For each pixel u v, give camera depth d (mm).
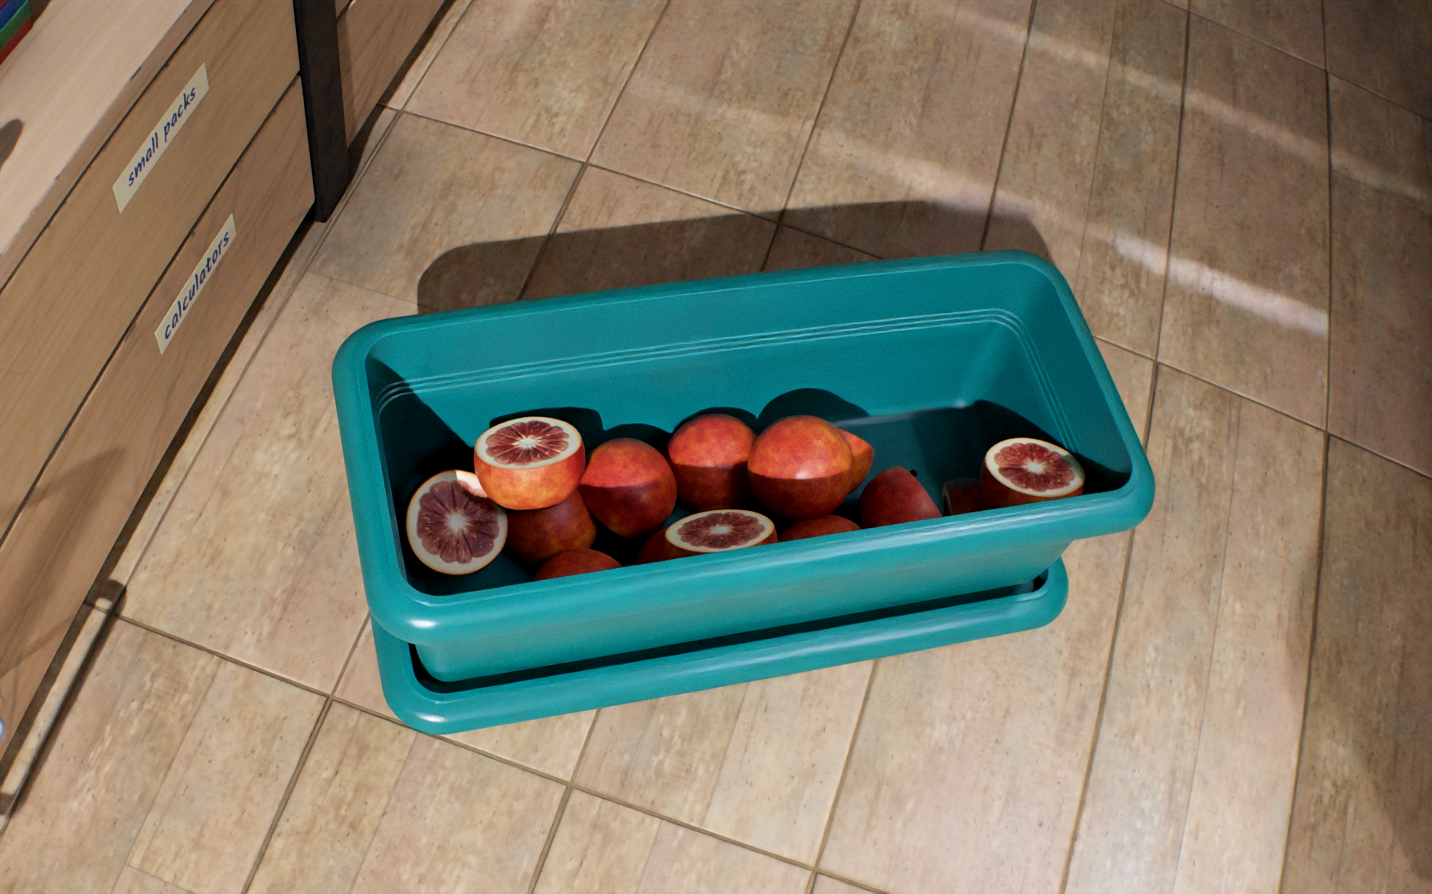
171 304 883
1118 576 1006
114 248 778
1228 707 965
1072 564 1008
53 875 865
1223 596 1005
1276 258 1164
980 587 962
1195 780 939
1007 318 963
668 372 949
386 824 896
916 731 944
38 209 680
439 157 1139
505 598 784
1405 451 1081
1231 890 905
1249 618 999
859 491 1012
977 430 1038
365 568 796
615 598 793
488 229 1108
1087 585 1001
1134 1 1309
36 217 681
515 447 907
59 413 786
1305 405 1092
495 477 892
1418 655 995
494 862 889
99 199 739
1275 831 925
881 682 958
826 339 949
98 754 902
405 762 914
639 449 948
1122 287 1130
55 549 842
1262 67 1285
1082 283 1128
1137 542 1020
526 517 941
